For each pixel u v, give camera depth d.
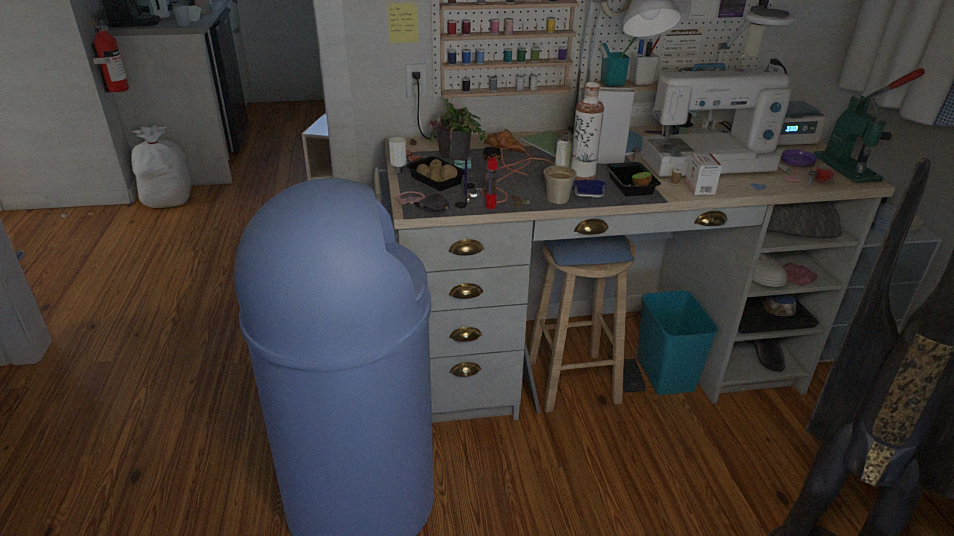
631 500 2.046
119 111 3.635
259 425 2.301
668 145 2.042
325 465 1.638
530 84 2.210
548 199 1.873
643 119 2.408
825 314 2.283
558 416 2.347
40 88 3.337
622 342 2.270
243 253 1.453
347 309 1.397
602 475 2.127
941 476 1.442
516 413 2.310
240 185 3.932
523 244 1.914
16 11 3.141
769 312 2.349
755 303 2.409
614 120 2.027
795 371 2.410
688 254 2.502
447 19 2.097
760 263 2.190
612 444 2.238
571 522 1.978
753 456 2.199
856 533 1.956
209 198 3.784
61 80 3.331
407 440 1.704
